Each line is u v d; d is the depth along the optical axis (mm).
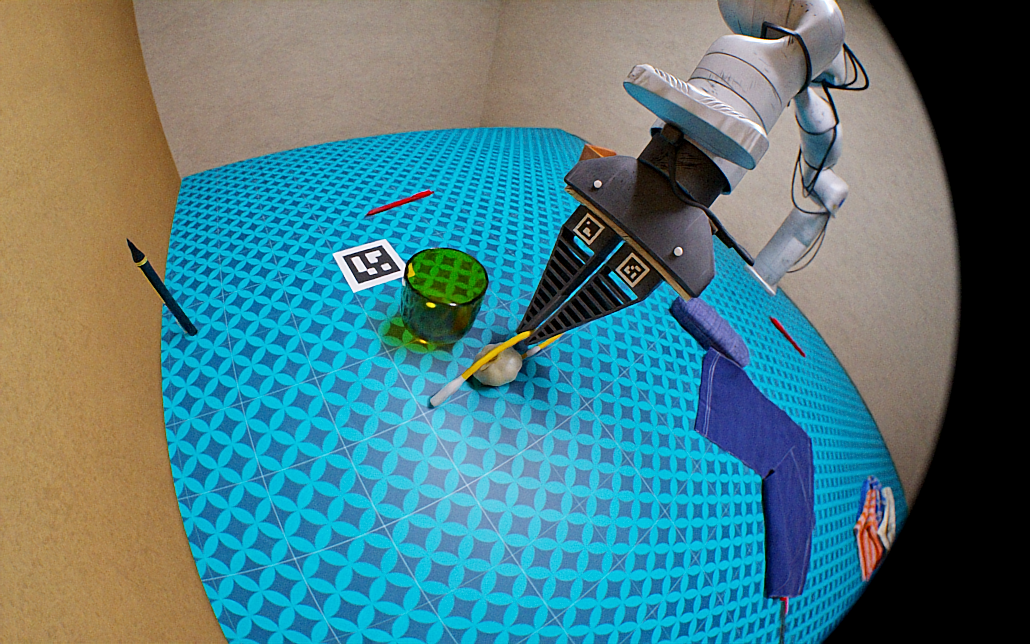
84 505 156
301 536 187
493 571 172
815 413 216
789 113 370
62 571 82
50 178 244
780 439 205
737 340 289
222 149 1134
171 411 244
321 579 164
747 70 80
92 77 345
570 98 1117
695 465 214
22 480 101
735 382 275
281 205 489
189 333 301
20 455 112
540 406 275
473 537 193
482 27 1201
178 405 249
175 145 1001
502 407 275
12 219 169
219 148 1123
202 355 291
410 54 1197
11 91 133
